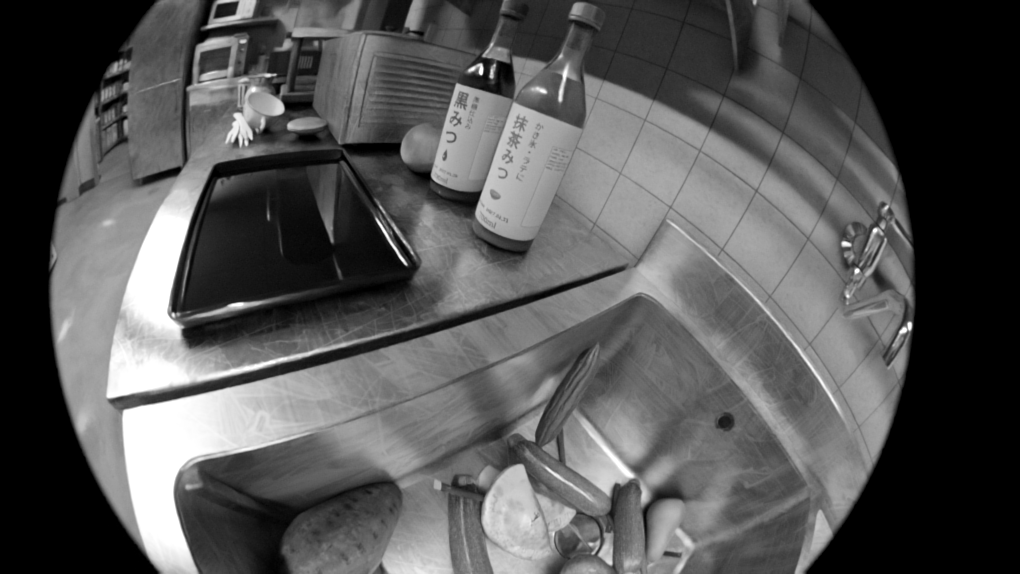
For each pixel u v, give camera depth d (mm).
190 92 1149
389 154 465
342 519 188
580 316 277
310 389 148
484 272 284
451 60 421
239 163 296
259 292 177
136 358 94
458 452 376
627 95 374
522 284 288
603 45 370
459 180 359
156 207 1152
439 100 467
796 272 230
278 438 119
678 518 286
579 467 405
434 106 471
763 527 173
